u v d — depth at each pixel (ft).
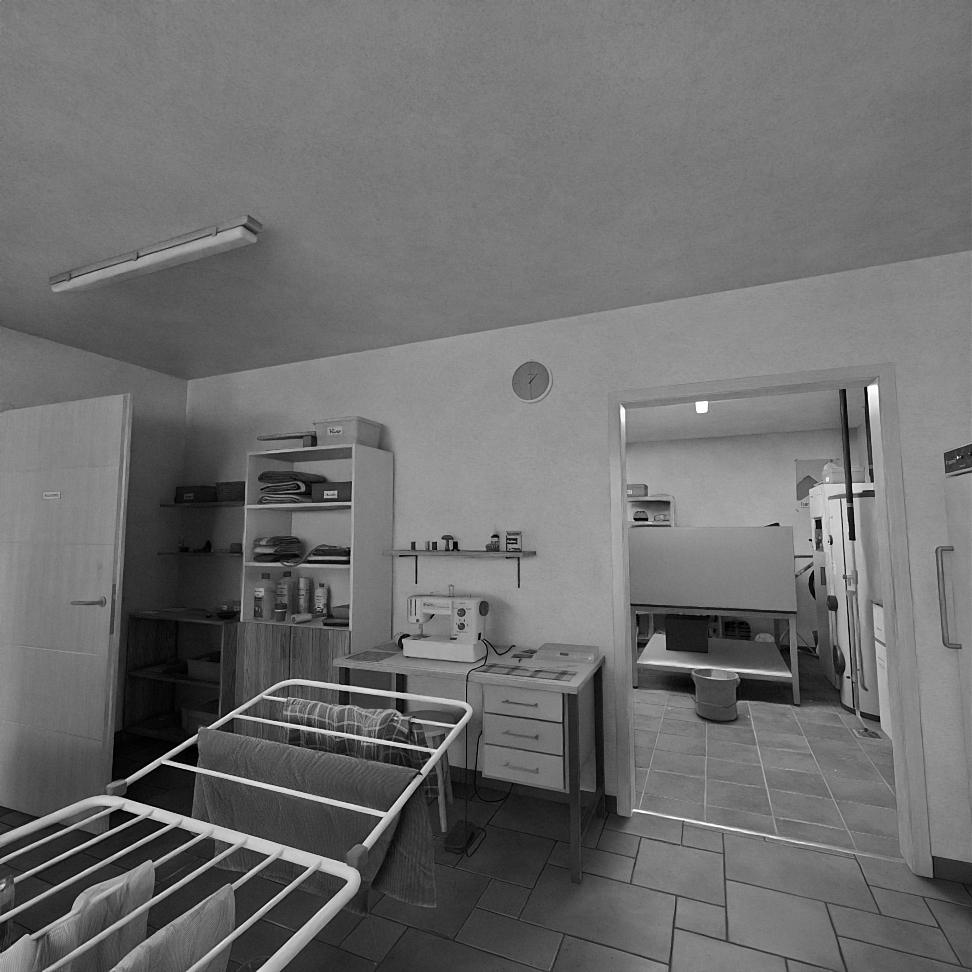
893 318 7.521
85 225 6.565
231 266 7.587
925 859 6.870
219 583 12.224
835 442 19.745
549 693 7.043
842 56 4.271
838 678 14.635
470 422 10.020
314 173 5.634
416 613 8.570
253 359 11.642
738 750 10.845
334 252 7.220
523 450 9.555
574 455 9.178
